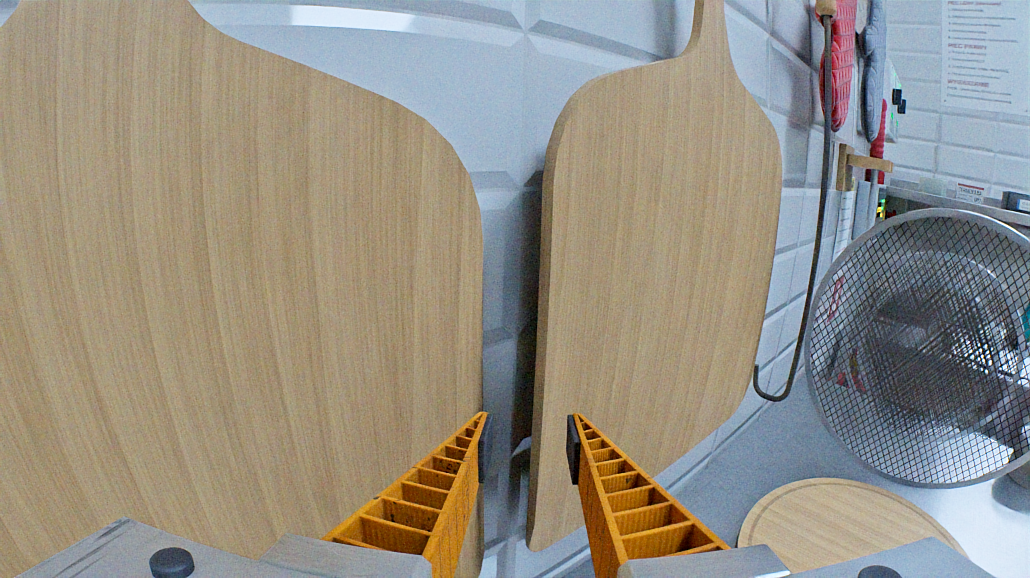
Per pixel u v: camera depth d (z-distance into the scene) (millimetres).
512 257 301
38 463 115
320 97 164
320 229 178
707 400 462
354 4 198
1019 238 319
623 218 294
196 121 136
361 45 207
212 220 150
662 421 404
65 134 106
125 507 141
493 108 264
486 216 281
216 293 157
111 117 116
